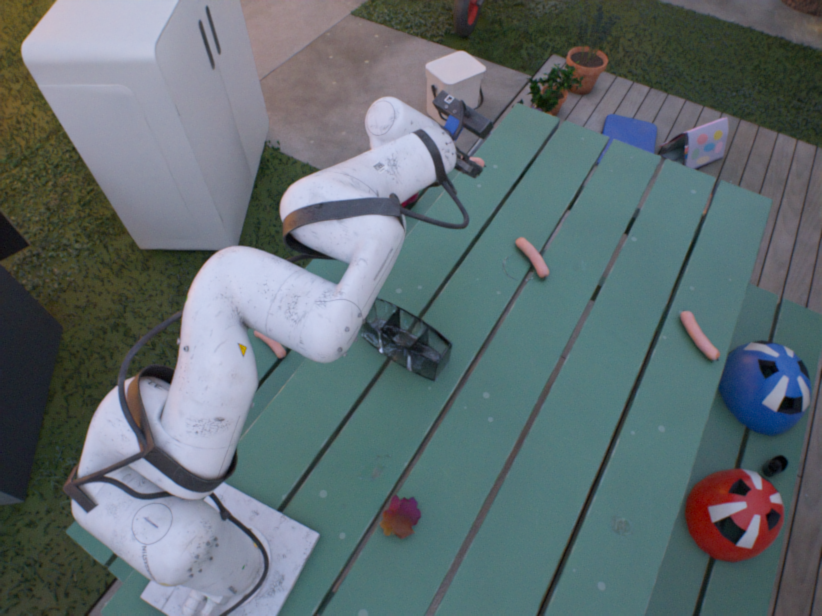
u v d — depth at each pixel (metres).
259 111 2.366
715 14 3.240
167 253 2.107
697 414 0.986
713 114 2.663
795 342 1.413
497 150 1.395
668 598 1.067
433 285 1.146
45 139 2.494
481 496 0.899
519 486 0.909
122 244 2.131
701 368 1.041
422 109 2.642
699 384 1.021
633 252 1.205
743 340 1.414
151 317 1.938
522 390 1.010
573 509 0.888
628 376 1.029
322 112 2.620
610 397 1.004
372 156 0.698
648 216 1.269
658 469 0.927
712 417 1.290
